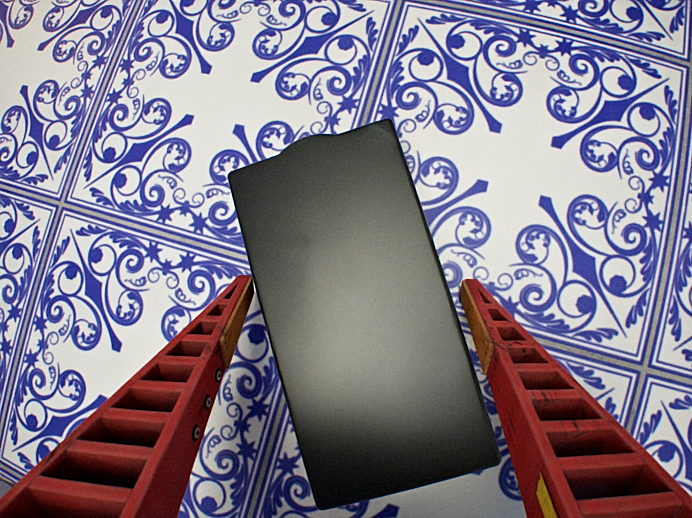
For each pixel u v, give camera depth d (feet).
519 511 0.437
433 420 0.386
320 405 0.402
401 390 0.394
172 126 0.551
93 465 0.251
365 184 0.422
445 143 0.497
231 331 0.381
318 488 0.393
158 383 0.304
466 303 0.430
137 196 0.545
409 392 0.393
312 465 0.396
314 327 0.412
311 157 0.433
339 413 0.399
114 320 0.529
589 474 0.237
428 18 0.520
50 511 0.231
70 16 0.604
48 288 0.549
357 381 0.400
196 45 0.562
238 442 0.489
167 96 0.558
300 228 0.426
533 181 0.478
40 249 0.558
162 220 0.536
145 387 0.300
